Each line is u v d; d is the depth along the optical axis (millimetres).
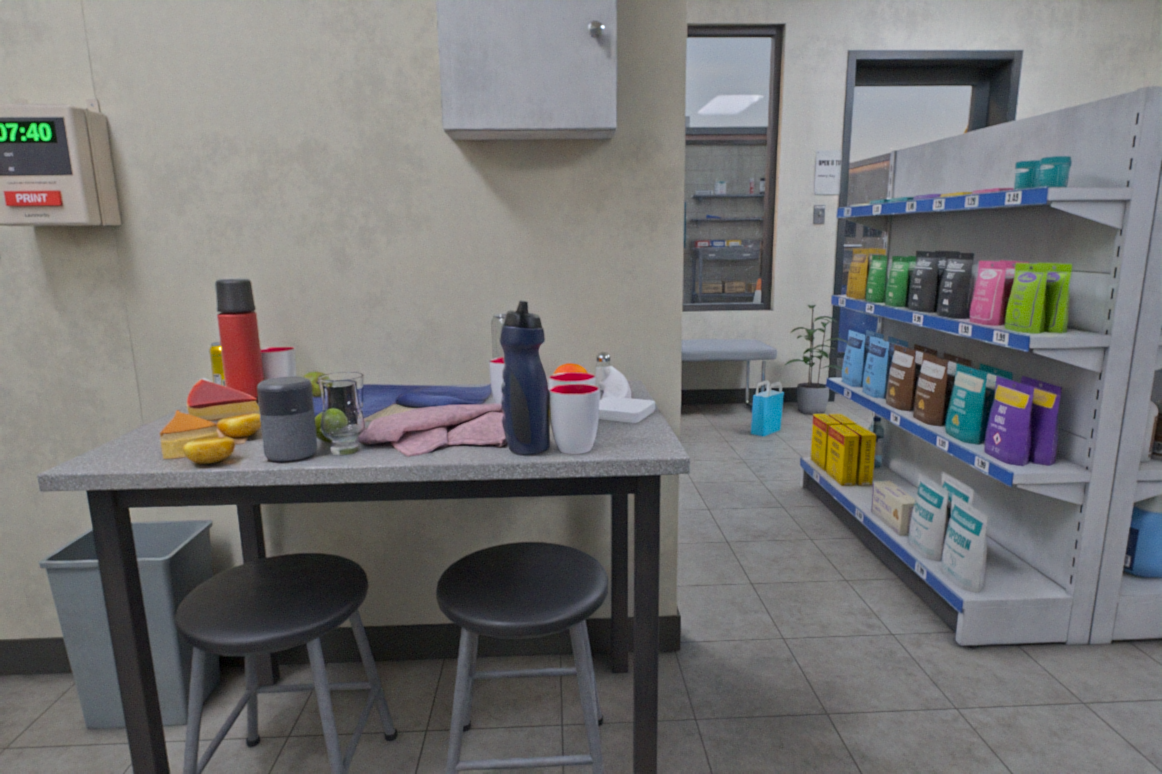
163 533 1669
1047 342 1667
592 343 1667
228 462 1093
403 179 1570
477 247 1609
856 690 1669
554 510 1750
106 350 1618
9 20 1469
